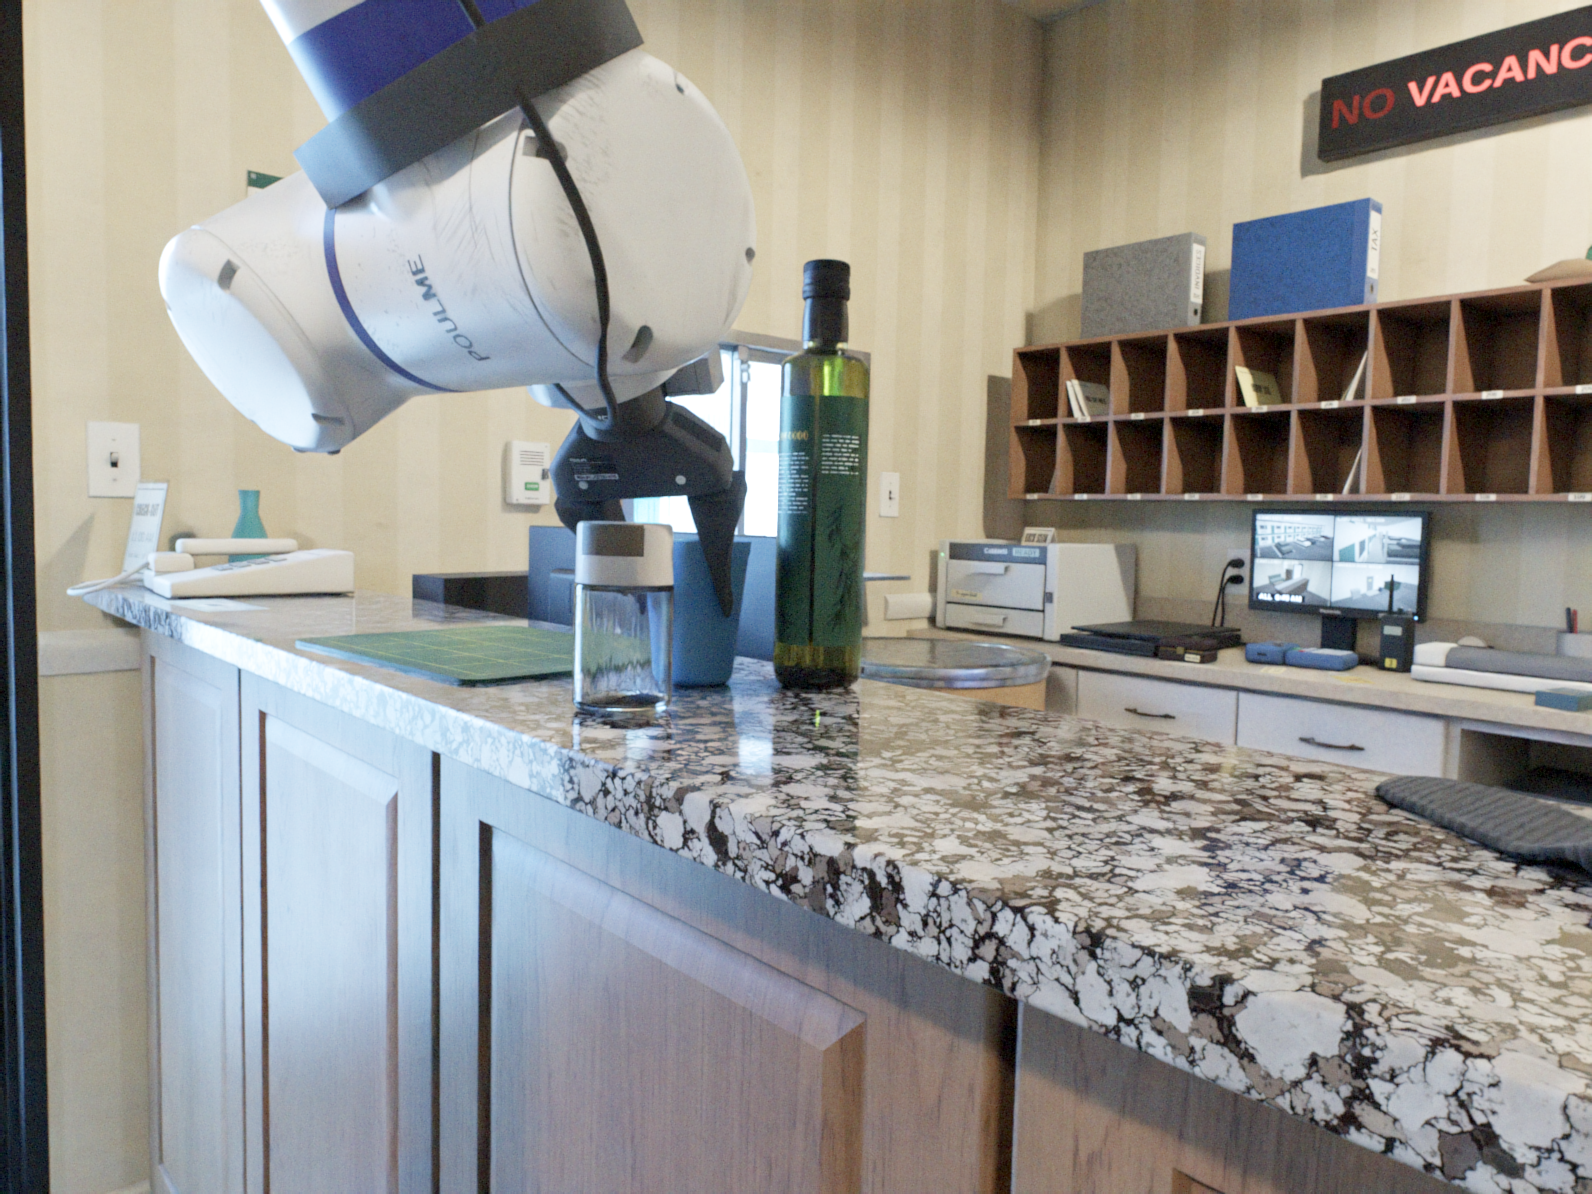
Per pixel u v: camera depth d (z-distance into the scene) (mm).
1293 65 2537
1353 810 455
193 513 1706
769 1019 538
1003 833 409
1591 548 2132
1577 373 2131
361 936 963
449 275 344
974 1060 440
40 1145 1625
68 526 1597
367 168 341
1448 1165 244
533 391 588
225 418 1727
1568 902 347
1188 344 2580
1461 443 2149
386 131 328
